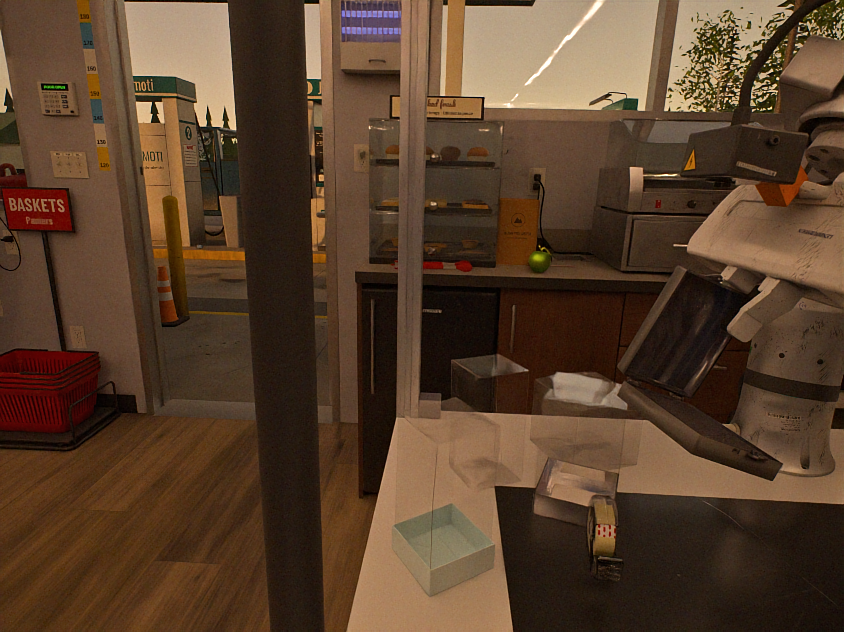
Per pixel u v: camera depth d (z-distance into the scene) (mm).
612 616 526
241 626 1446
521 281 1737
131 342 2575
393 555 606
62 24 2203
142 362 2599
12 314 2567
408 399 944
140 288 2507
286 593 163
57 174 2367
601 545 571
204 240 7870
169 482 2096
